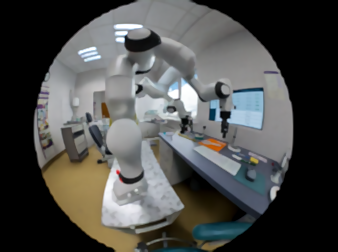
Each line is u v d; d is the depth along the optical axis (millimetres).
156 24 446
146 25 448
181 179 887
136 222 125
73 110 1335
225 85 218
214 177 251
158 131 2910
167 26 497
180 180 884
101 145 981
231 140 629
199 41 532
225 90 225
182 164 798
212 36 353
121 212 151
